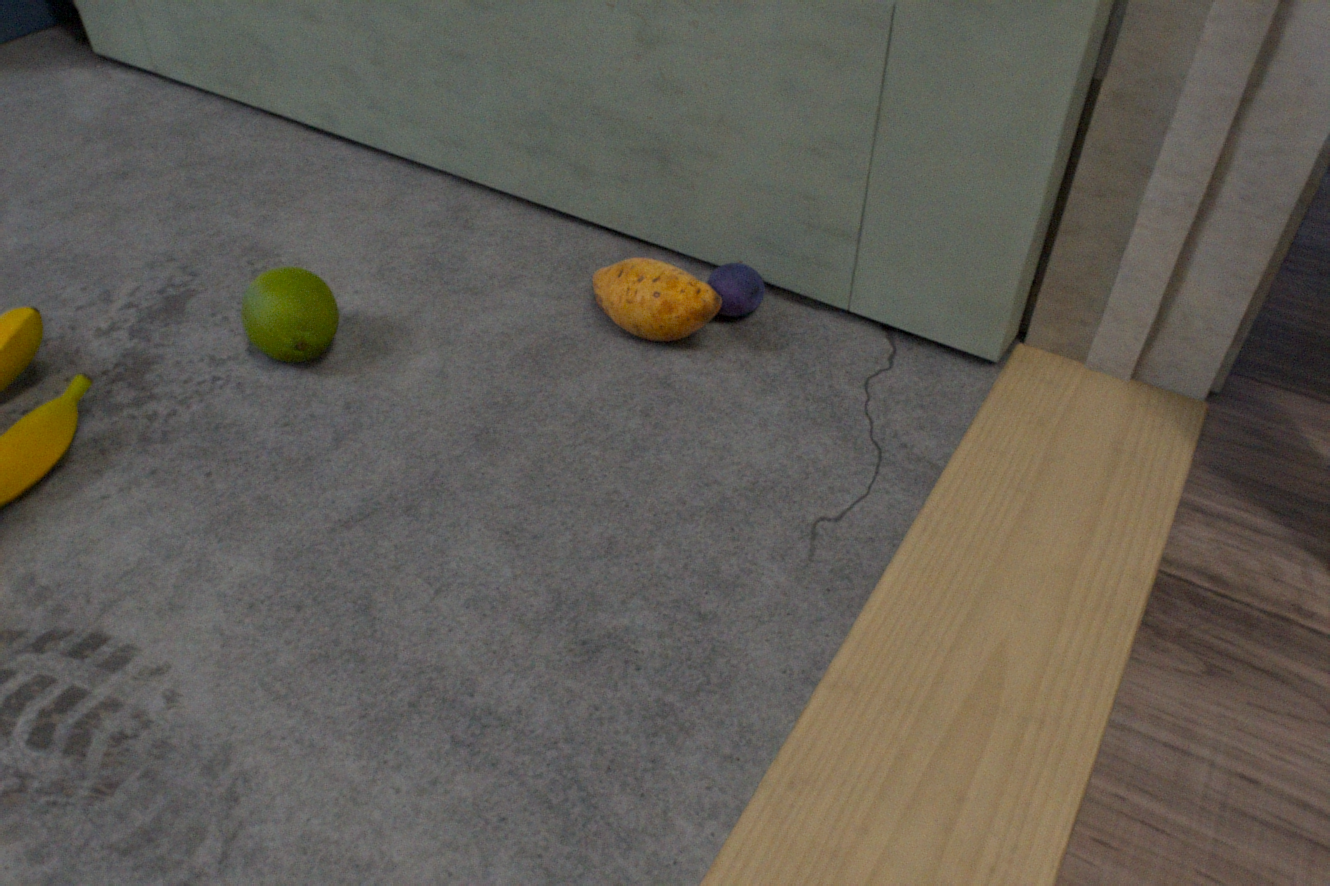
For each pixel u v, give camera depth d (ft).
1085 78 1.803
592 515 1.886
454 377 2.194
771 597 1.742
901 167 2.037
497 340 2.294
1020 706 1.567
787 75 2.062
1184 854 1.399
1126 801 1.459
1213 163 1.823
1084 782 1.473
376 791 1.471
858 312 2.307
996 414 2.088
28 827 1.426
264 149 3.010
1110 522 1.860
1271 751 1.518
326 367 2.220
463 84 2.593
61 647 1.660
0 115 3.203
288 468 1.980
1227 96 1.747
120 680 1.612
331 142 3.043
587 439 2.044
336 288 2.452
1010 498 1.906
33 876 1.373
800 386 2.171
